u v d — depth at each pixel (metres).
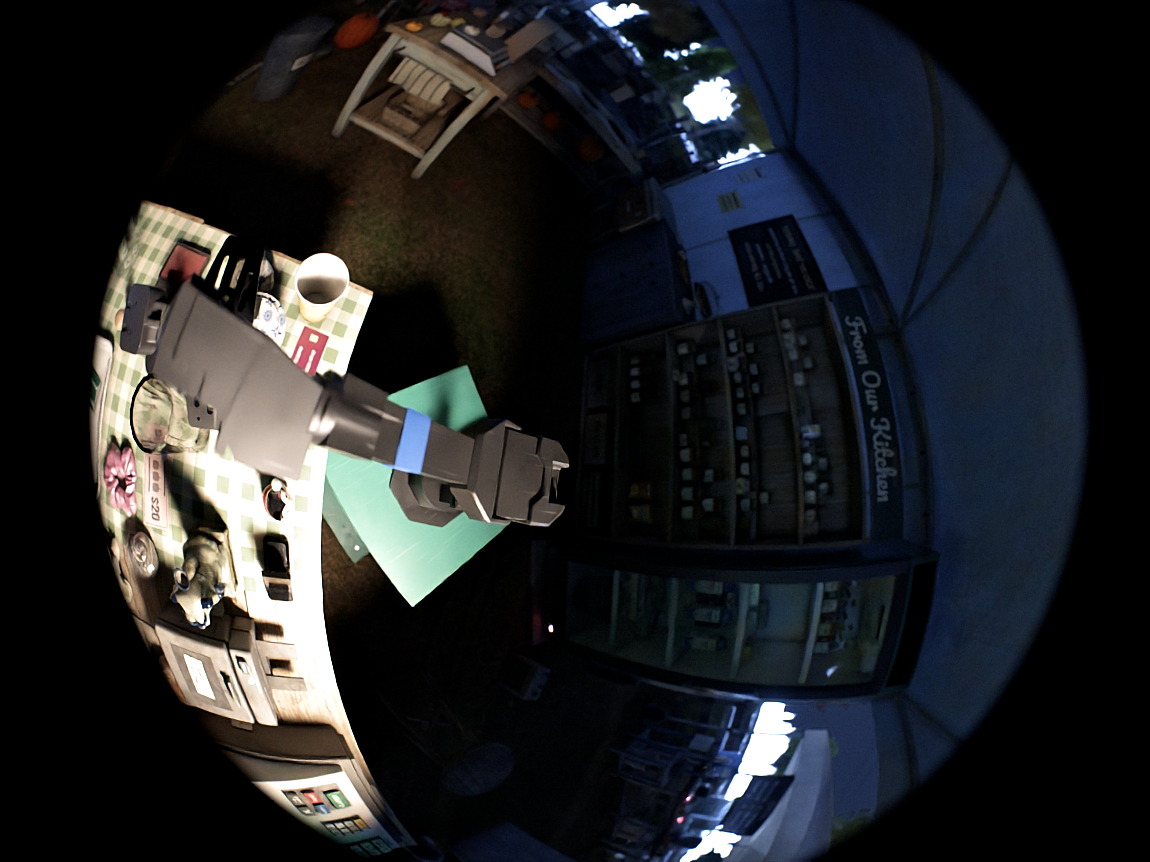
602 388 2.100
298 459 0.116
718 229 2.208
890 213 0.962
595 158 2.153
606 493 2.021
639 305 1.948
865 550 0.933
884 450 0.960
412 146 0.997
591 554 1.477
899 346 1.204
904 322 1.111
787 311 1.480
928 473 0.954
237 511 0.228
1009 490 0.332
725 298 2.051
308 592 0.295
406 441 0.187
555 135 1.964
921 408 1.047
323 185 0.778
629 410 2.050
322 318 0.369
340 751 0.147
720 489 1.717
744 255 1.970
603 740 1.751
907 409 1.131
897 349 1.212
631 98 6.421
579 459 2.027
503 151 1.774
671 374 1.781
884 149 0.698
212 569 0.122
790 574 0.894
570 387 2.105
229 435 0.074
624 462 1.869
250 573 0.218
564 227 2.287
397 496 0.548
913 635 0.465
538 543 1.643
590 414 2.168
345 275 0.341
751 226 1.965
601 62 5.204
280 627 0.227
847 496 1.241
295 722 0.141
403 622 0.968
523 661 1.283
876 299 1.328
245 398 0.081
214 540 0.160
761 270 1.863
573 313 2.261
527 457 0.314
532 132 1.765
